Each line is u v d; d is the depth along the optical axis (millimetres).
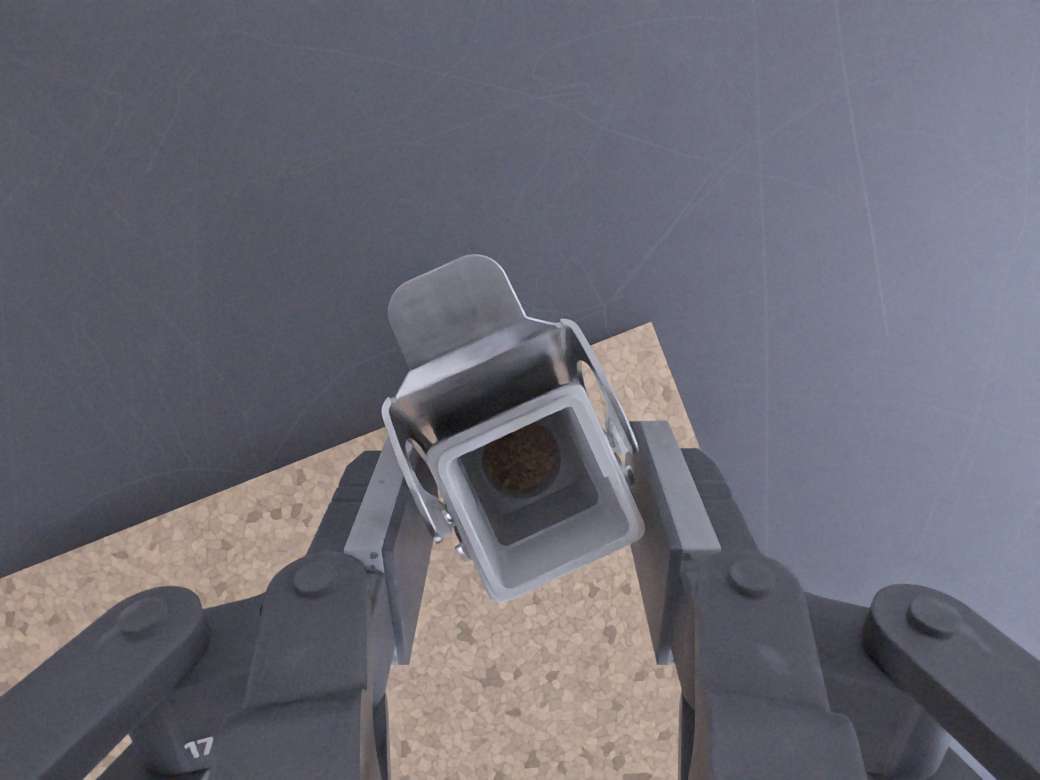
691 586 80
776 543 154
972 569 156
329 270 149
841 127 154
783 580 74
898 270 155
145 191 147
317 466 145
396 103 149
